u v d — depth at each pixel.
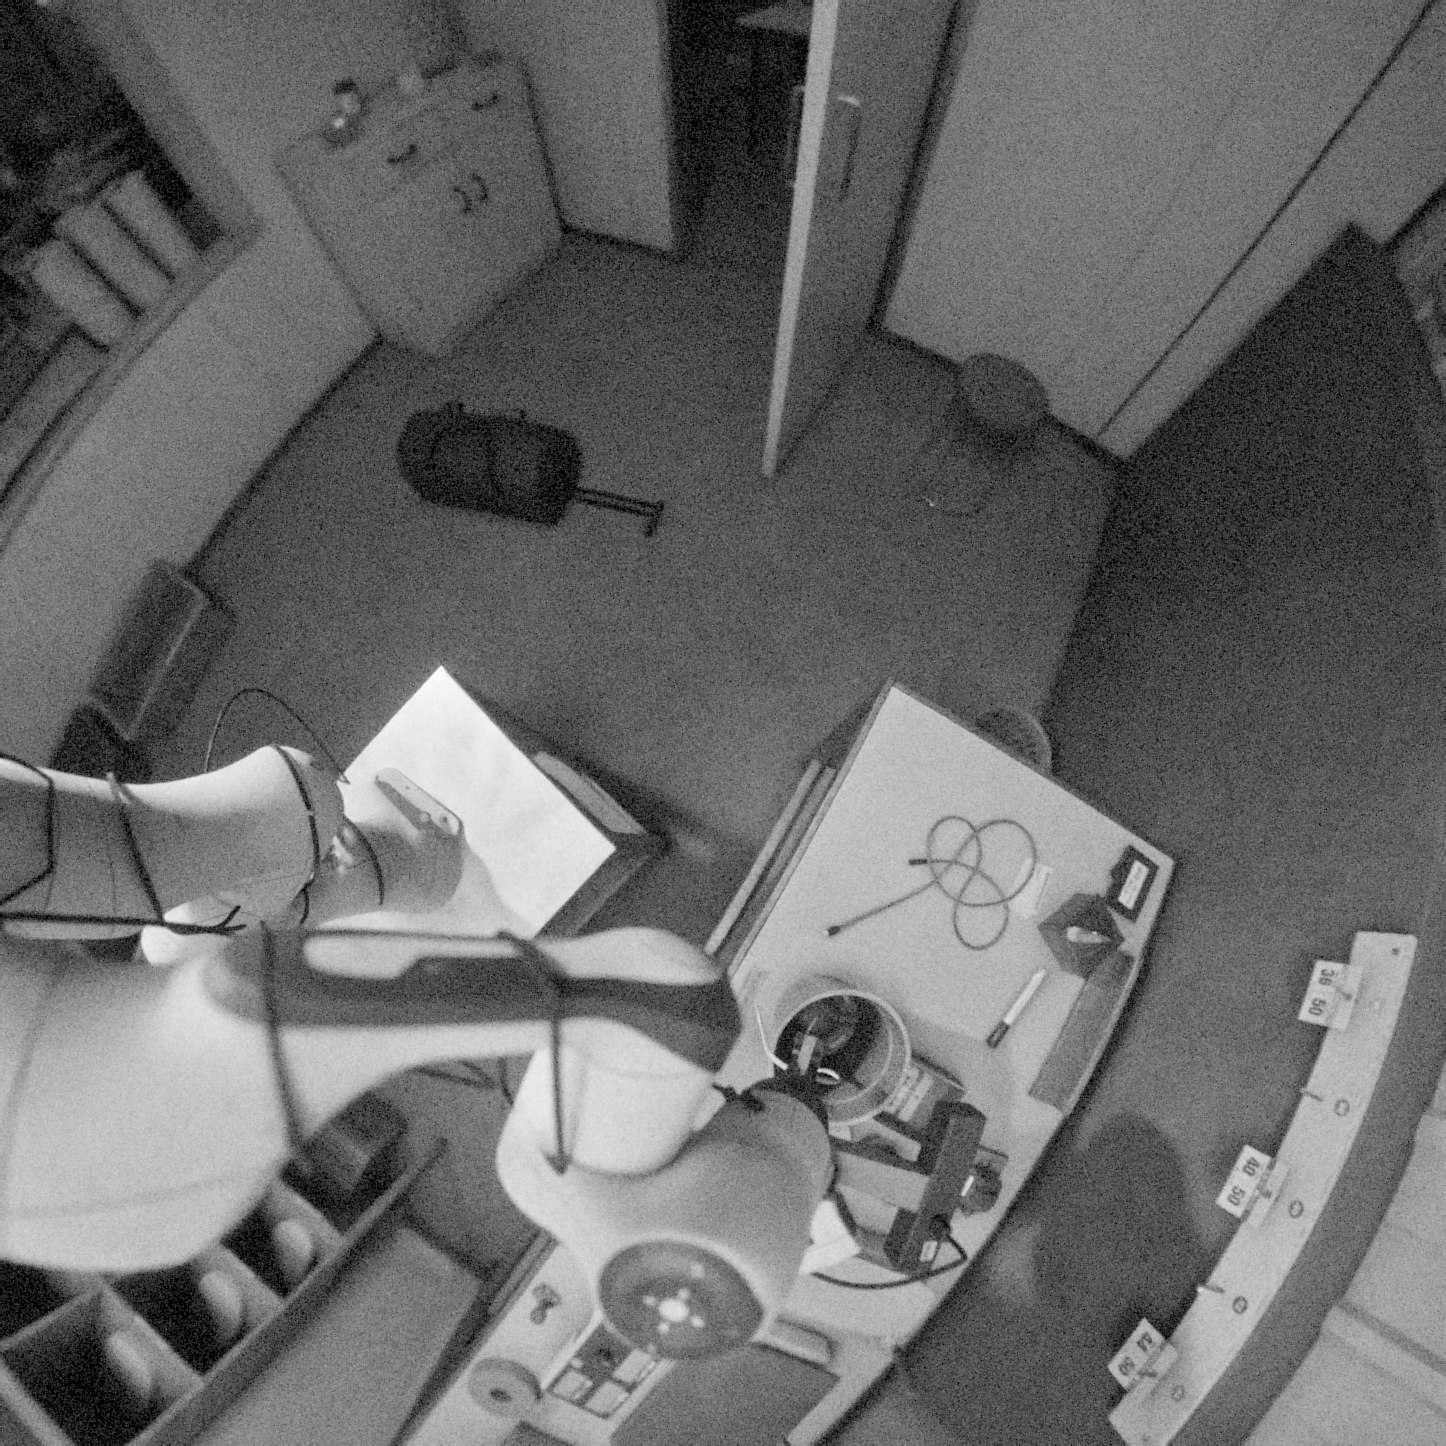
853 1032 0.690
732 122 2.420
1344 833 0.460
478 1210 1.257
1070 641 1.627
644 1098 0.228
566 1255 0.612
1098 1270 0.432
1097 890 0.729
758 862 1.322
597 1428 0.524
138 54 0.538
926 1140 0.308
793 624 1.655
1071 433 1.824
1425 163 0.400
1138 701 1.093
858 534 1.725
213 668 1.644
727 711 1.596
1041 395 1.327
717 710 1.596
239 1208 0.112
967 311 1.636
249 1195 0.115
